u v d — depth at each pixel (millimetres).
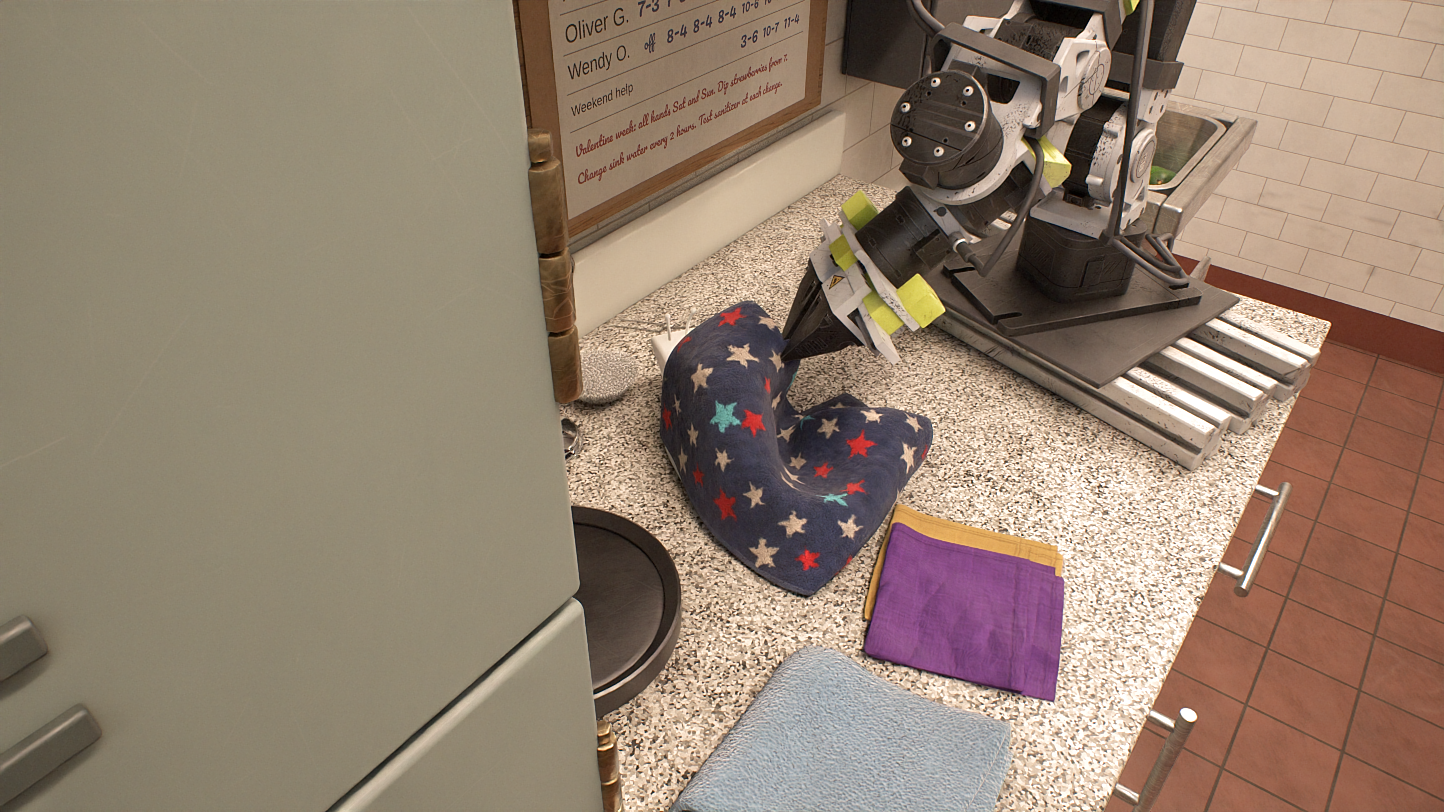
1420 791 1569
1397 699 1708
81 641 144
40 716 143
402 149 157
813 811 541
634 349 936
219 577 160
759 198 1119
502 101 170
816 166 1199
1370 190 2387
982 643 652
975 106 595
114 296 129
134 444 139
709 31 935
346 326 161
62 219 121
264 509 162
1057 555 725
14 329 121
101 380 132
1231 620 1844
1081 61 652
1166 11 761
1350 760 1612
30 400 126
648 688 630
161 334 136
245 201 139
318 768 196
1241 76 2434
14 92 112
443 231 171
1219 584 1915
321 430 165
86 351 129
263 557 165
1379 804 1551
